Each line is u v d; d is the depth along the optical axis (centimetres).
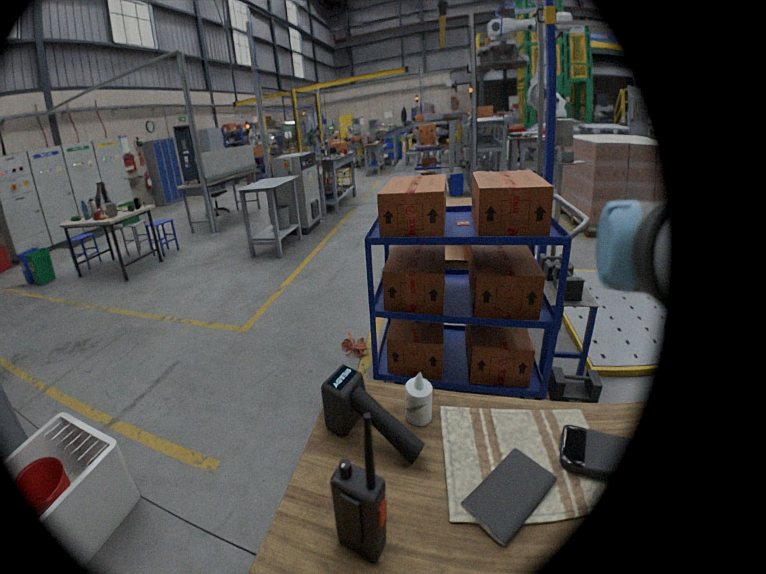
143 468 150.1
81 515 105.9
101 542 112.3
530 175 135.6
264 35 1598.8
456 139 927.0
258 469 145.1
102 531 113.8
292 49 1877.1
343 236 445.9
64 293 395.5
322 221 532.2
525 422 48.3
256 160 1198.0
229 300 313.0
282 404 181.3
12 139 587.7
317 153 521.5
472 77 491.1
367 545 34.0
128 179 860.7
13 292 430.5
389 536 37.6
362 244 405.3
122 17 843.9
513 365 142.1
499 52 747.8
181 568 106.4
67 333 292.1
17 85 596.9
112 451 122.6
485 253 153.4
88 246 627.4
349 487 32.8
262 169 1169.4
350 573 34.3
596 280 235.1
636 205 19.5
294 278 339.0
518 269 134.2
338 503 34.3
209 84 1192.9
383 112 1778.9
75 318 321.2
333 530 39.4
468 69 834.9
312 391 187.5
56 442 138.5
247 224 404.1
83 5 724.9
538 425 47.2
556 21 165.1
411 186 145.7
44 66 637.4
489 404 53.7
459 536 35.8
